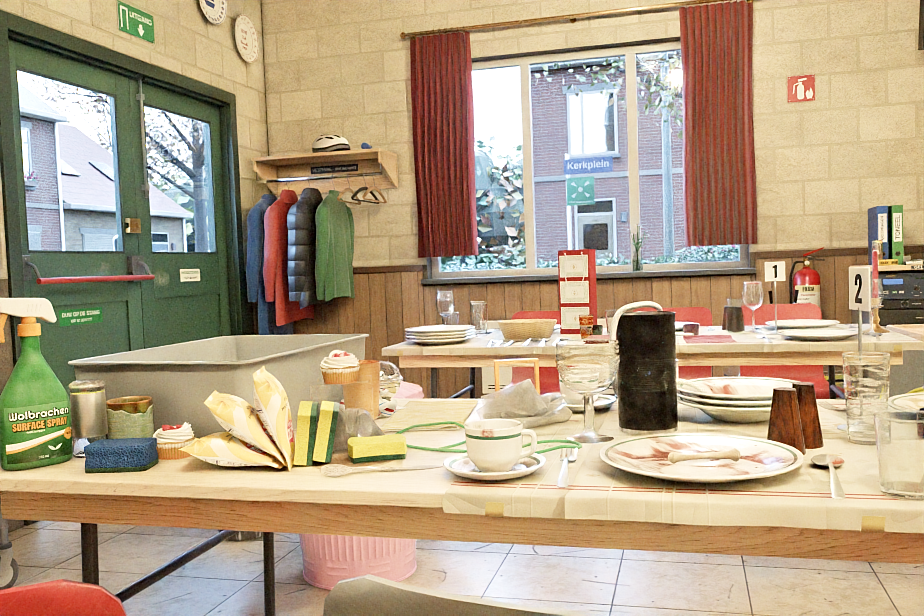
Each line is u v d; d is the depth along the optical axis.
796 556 1.021
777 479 1.099
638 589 2.656
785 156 4.949
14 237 3.571
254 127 5.615
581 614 0.555
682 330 3.416
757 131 4.980
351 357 1.448
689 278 5.123
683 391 1.493
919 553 0.986
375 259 5.644
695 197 4.976
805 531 1.017
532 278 5.317
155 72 4.553
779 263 3.085
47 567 3.073
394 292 5.615
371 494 1.123
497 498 1.076
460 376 5.533
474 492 1.088
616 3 5.141
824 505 0.977
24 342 1.334
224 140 5.308
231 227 5.339
